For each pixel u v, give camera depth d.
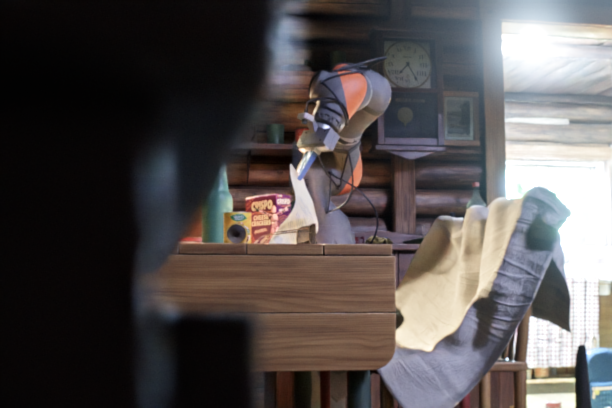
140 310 0.142
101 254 0.141
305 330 2.579
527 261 2.752
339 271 2.608
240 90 0.146
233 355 0.222
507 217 3.029
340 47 4.861
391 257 2.631
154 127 0.145
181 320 0.221
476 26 4.978
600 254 8.002
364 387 2.663
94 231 0.142
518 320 2.693
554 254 2.737
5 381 0.138
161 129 0.174
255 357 0.223
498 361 2.793
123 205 0.143
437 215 4.865
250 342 0.223
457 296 3.313
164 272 2.542
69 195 0.142
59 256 0.140
